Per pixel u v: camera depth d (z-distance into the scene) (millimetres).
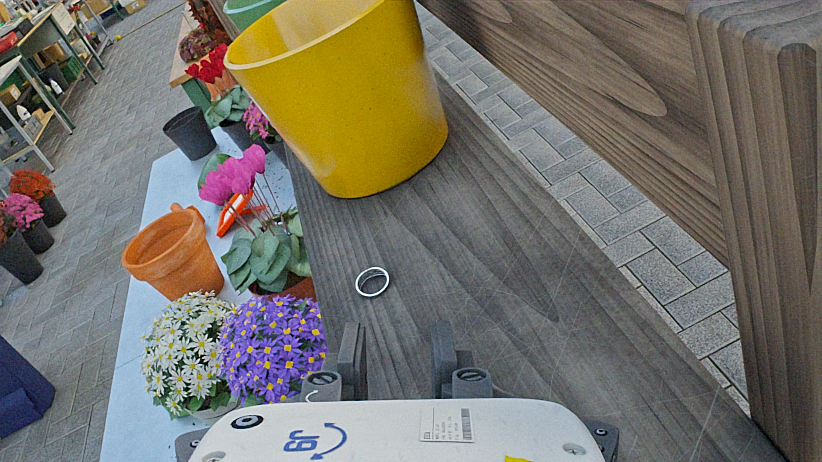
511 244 379
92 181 4792
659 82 227
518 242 378
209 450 157
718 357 1672
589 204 2335
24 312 3595
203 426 911
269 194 1364
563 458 150
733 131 163
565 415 172
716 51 153
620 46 243
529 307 337
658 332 292
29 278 3845
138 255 1146
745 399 1560
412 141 462
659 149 255
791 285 171
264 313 668
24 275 3823
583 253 350
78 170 5168
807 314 171
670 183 261
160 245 1171
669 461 246
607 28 246
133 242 1141
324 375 218
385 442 155
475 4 422
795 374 193
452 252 396
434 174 470
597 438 188
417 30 448
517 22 354
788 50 128
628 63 244
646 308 305
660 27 206
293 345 638
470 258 385
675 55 206
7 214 3983
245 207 1364
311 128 442
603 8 240
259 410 178
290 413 175
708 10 152
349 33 402
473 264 380
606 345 299
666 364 278
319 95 422
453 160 474
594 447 158
